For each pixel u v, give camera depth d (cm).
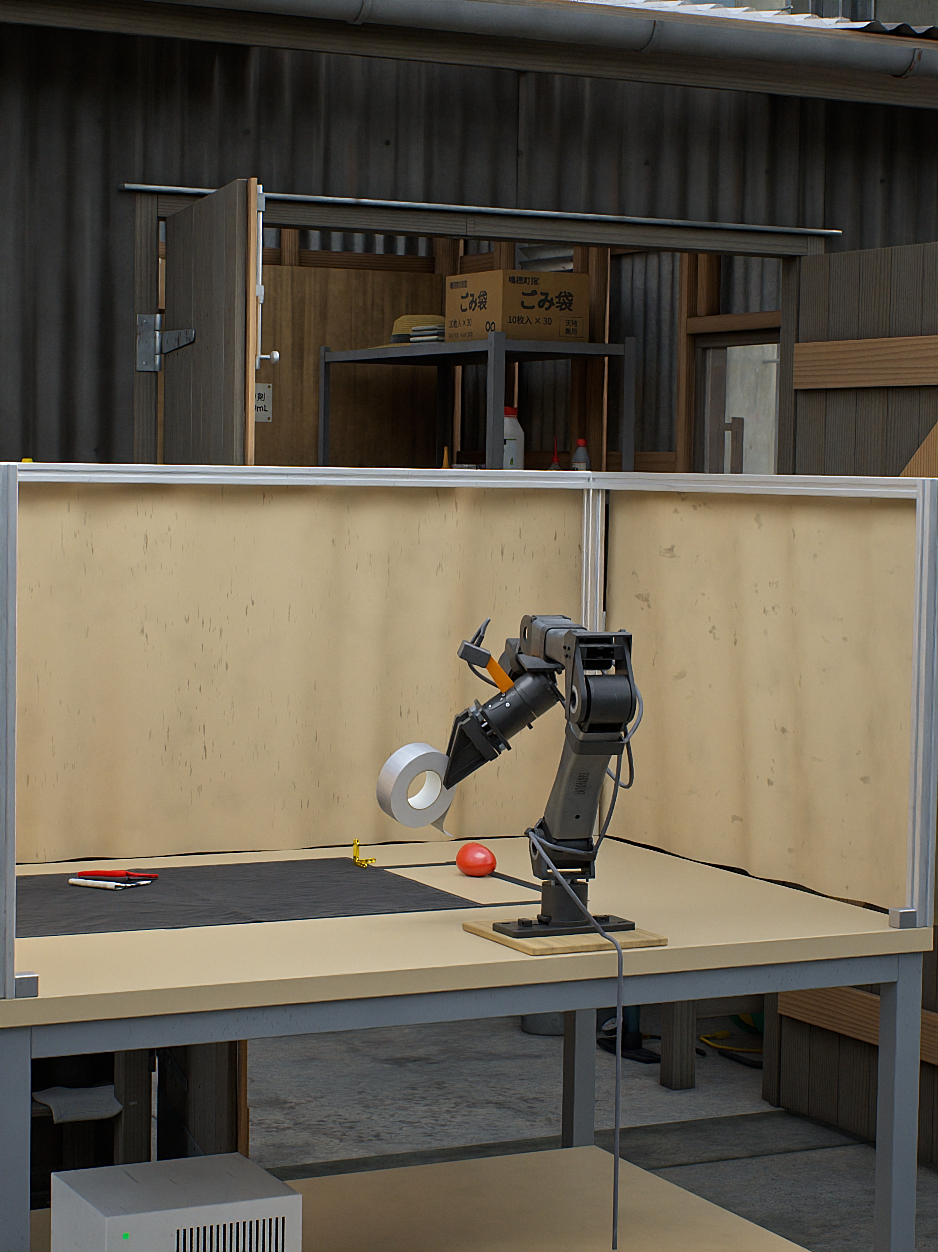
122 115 502.5
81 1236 371.4
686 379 712.6
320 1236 404.2
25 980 313.8
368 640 443.7
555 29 499.0
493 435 714.1
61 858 421.8
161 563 425.4
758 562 416.5
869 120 579.7
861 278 551.3
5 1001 312.7
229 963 337.6
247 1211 371.0
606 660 351.1
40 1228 406.0
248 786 435.5
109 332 504.6
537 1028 657.5
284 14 484.3
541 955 346.7
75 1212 373.7
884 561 385.8
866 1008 550.0
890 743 385.3
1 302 494.9
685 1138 558.3
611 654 346.9
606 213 550.7
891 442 543.3
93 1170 385.3
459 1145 549.5
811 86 537.0
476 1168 444.9
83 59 498.7
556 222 544.8
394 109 527.9
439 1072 615.4
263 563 434.2
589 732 344.8
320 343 825.8
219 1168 387.6
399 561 445.6
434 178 533.6
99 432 503.8
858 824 395.4
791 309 576.7
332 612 440.9
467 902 387.3
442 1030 661.2
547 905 357.5
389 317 835.9
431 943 354.1
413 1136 556.3
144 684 425.6
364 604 443.2
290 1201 373.9
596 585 458.0
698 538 433.1
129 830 426.1
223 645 432.4
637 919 375.6
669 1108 584.3
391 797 364.5
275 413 820.5
